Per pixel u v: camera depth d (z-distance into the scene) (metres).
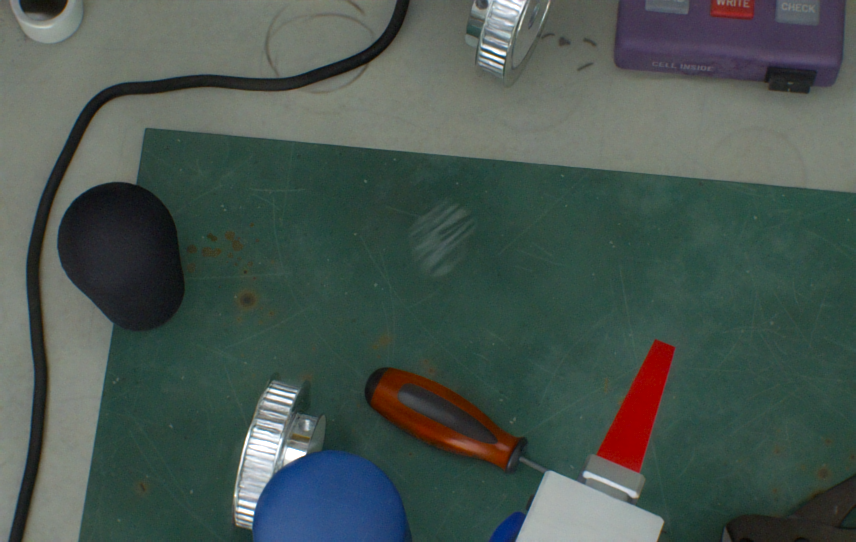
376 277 1.046
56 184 1.065
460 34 1.088
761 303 1.035
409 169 1.064
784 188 1.054
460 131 1.072
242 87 1.079
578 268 1.044
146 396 1.032
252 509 0.959
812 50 1.040
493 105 1.076
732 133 1.066
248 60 1.088
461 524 1.007
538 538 0.773
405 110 1.076
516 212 1.055
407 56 1.086
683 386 1.024
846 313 1.032
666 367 0.868
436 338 1.036
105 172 1.071
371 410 1.025
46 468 1.025
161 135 1.074
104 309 1.011
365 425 1.023
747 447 1.013
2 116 1.083
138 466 1.021
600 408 1.022
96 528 1.012
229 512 1.012
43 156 1.075
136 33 1.095
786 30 1.043
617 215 1.052
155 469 1.020
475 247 1.050
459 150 1.069
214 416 1.027
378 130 1.073
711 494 1.007
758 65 1.047
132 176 1.070
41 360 1.036
